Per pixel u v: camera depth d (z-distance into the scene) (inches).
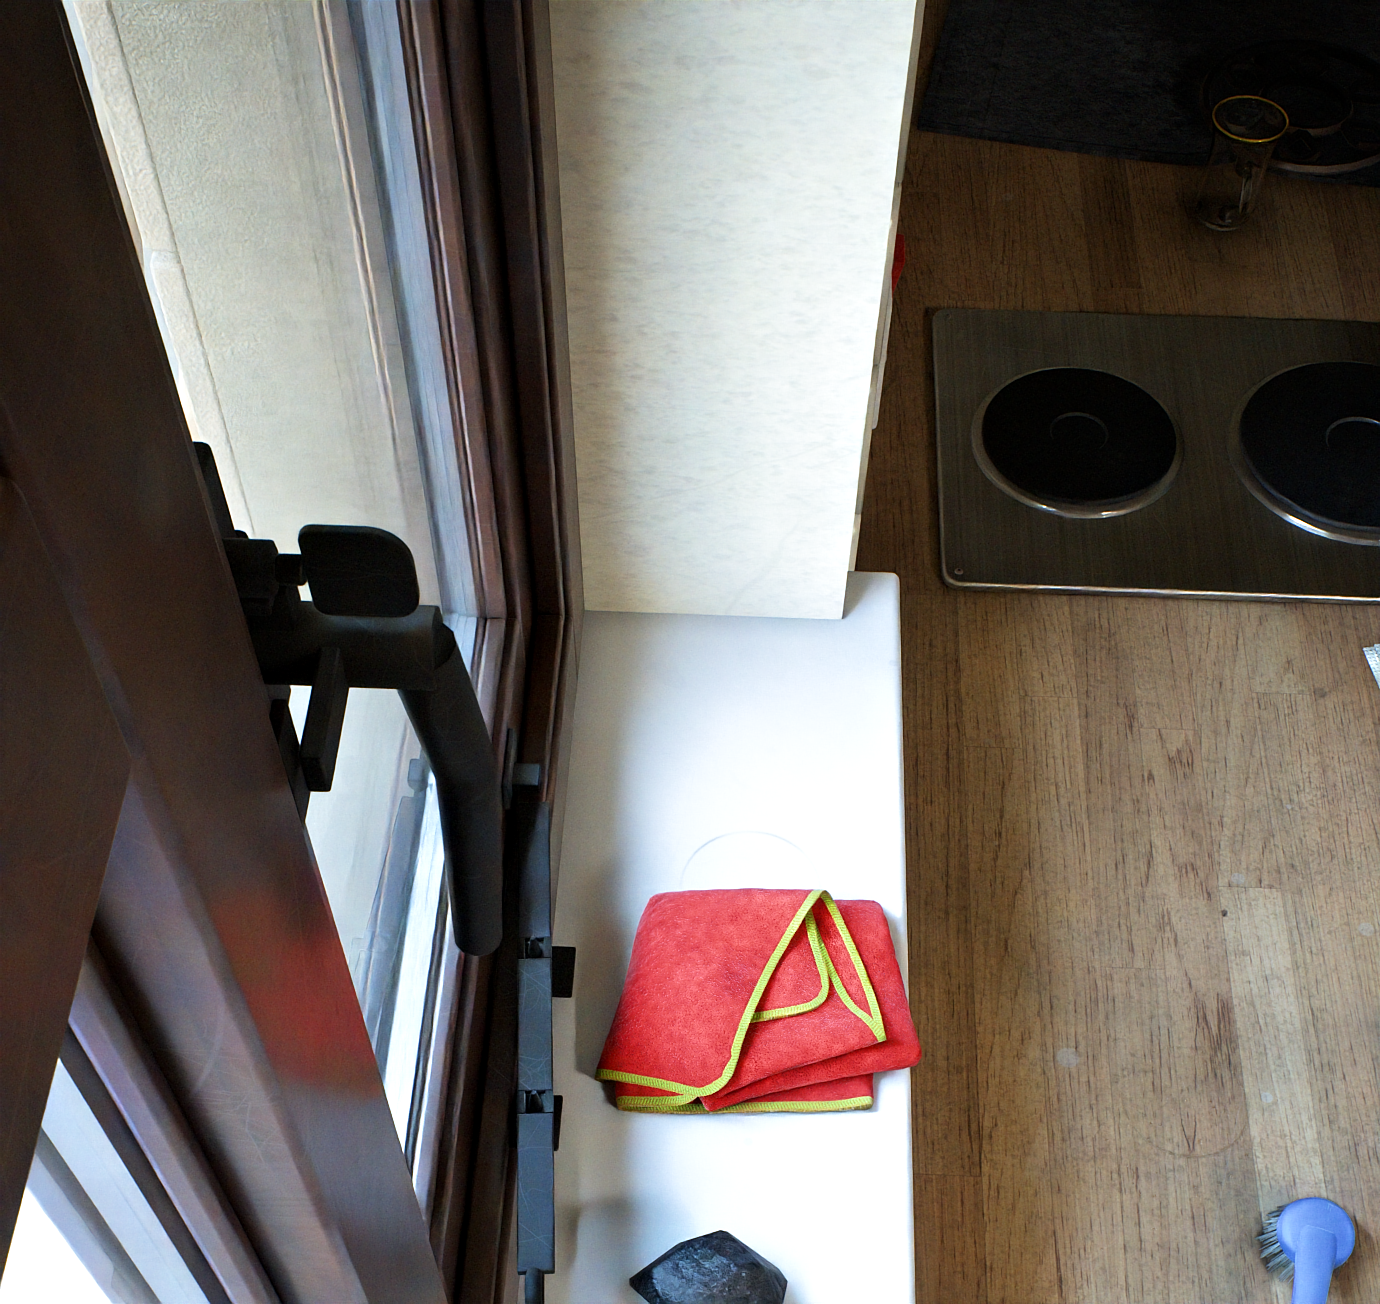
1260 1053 42.25
